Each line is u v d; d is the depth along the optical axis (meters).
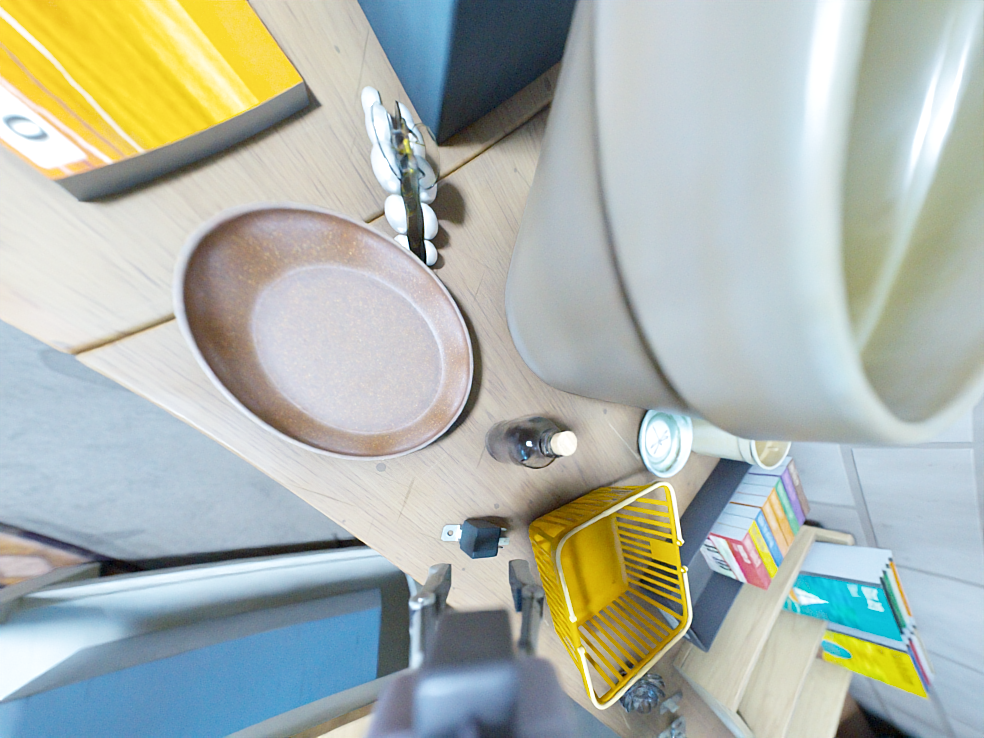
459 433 0.246
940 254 0.181
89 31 0.152
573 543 0.315
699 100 0.068
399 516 0.229
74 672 0.505
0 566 0.612
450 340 0.224
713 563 0.435
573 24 0.115
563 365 0.199
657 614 0.406
